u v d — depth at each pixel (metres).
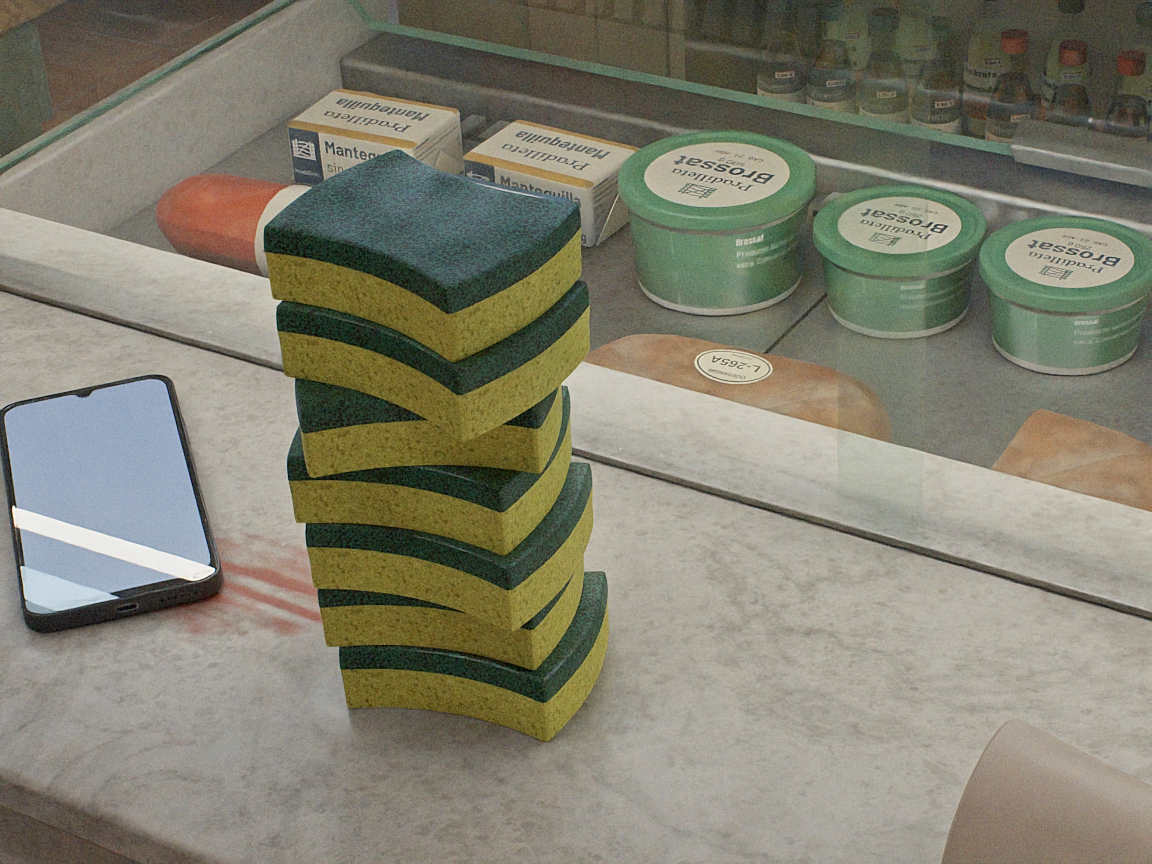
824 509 0.977
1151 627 0.907
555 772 0.856
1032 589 0.931
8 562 0.985
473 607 0.843
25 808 0.876
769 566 0.953
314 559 0.856
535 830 0.831
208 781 0.862
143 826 0.845
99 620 0.945
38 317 1.158
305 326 0.814
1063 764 0.756
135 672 0.919
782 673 0.896
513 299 0.786
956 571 0.944
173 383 1.079
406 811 0.843
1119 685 0.879
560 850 0.822
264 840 0.834
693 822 0.830
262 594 0.956
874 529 0.964
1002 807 0.748
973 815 0.750
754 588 0.942
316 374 0.823
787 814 0.830
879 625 0.917
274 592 0.957
